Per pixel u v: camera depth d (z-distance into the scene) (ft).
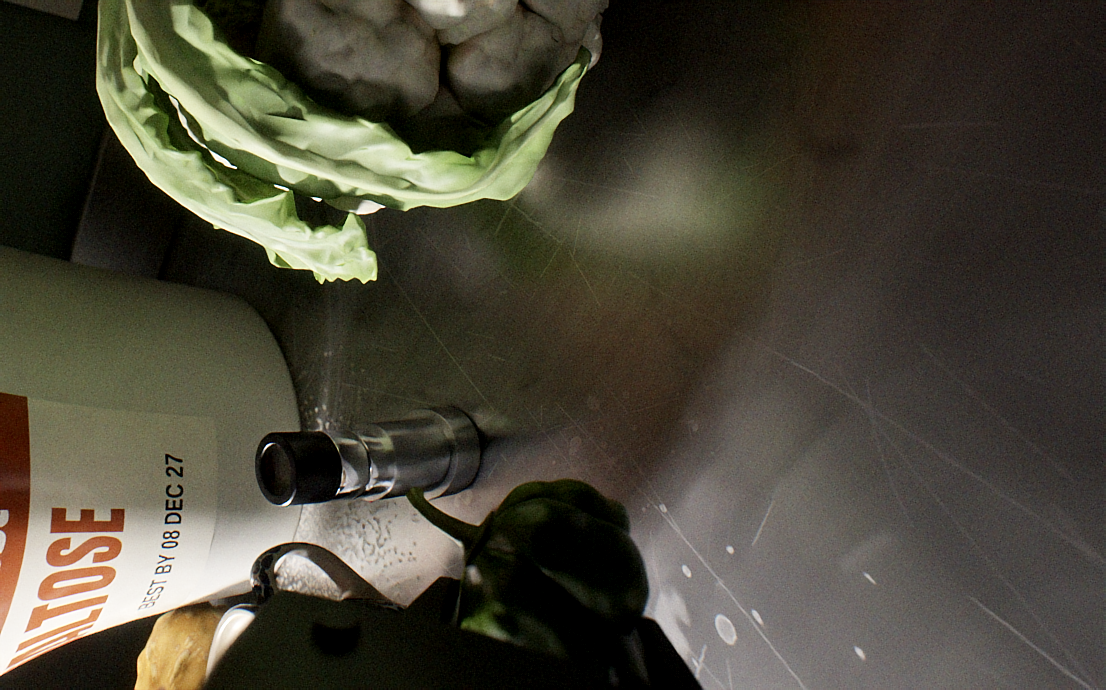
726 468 0.507
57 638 0.856
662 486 0.553
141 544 0.878
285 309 1.295
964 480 0.402
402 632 0.226
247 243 1.491
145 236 1.821
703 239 0.634
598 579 0.313
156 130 0.621
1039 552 0.385
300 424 1.136
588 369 0.704
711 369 0.564
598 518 0.357
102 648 2.748
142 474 0.920
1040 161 0.400
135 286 1.273
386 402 0.980
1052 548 0.383
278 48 0.585
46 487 0.822
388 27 0.566
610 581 0.311
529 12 0.611
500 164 0.589
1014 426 0.391
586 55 0.591
